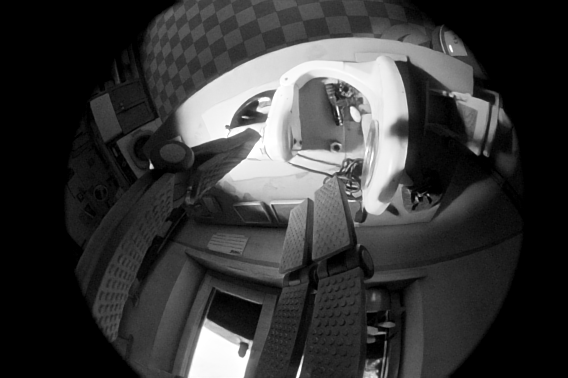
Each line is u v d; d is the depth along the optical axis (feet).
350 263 0.200
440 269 0.988
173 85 2.698
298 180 1.442
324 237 0.258
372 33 1.362
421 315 0.774
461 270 0.814
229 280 2.200
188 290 1.881
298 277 0.272
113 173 2.199
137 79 1.754
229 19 1.328
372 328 0.809
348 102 0.778
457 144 0.690
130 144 2.497
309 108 0.924
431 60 0.347
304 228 0.340
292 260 0.296
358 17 1.116
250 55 2.261
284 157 0.856
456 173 1.906
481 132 0.289
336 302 0.165
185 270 1.939
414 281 1.111
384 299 1.072
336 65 0.550
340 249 0.216
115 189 2.807
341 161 1.194
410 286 1.181
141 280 1.587
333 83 0.752
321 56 0.621
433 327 0.594
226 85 0.838
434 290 0.869
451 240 1.138
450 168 0.875
